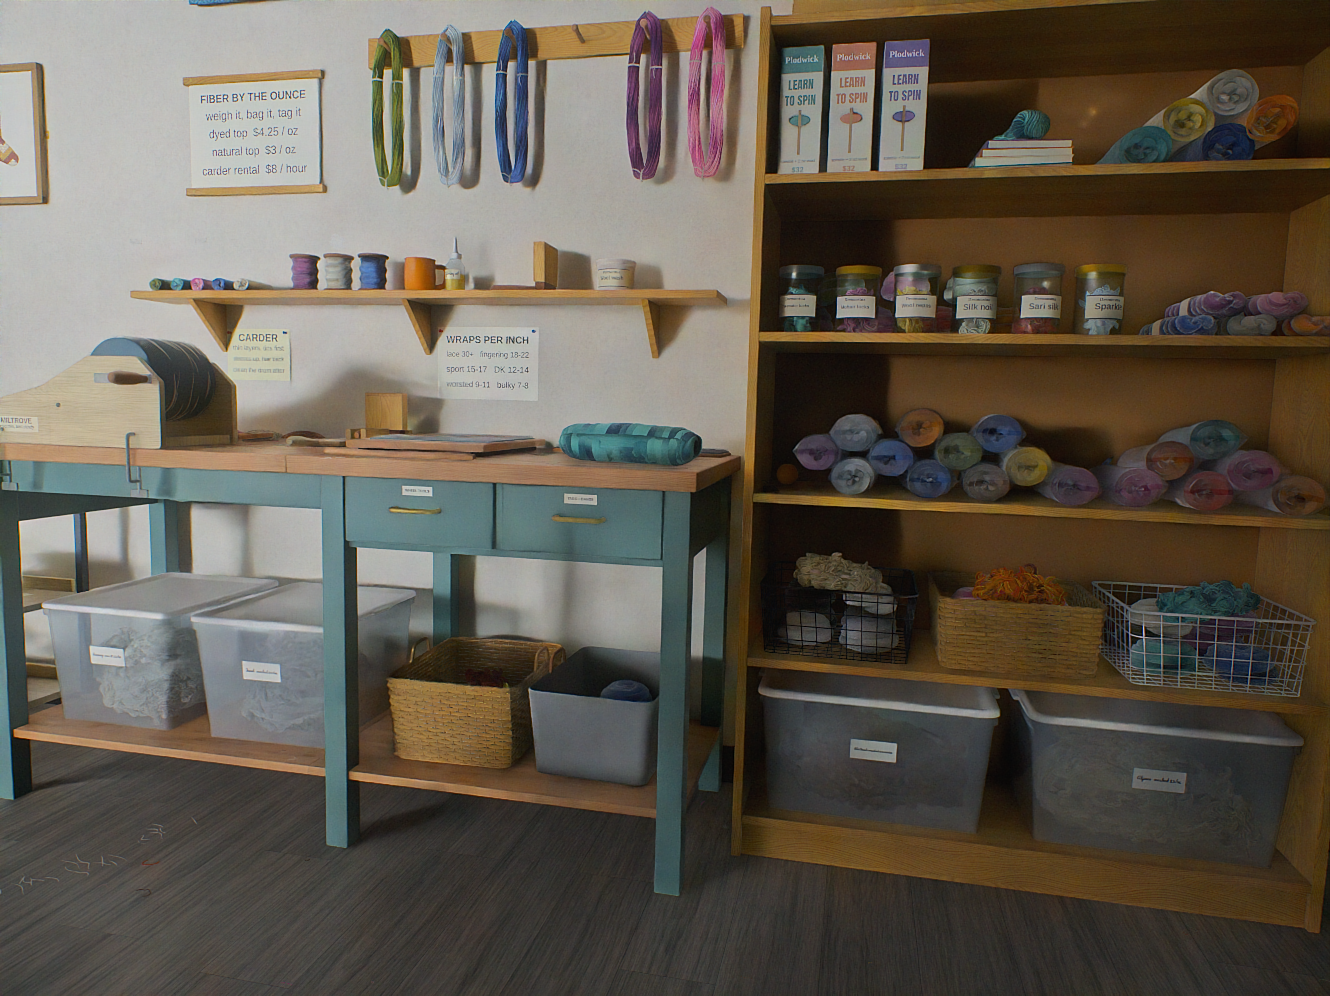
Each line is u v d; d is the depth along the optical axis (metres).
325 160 2.529
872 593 1.950
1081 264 2.128
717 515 2.259
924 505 1.881
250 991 1.539
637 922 1.774
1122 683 1.871
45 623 2.898
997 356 2.188
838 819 2.024
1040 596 1.886
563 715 1.992
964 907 1.858
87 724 2.266
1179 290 2.088
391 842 2.067
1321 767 1.778
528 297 2.264
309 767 2.047
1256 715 1.951
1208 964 1.685
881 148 1.867
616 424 1.935
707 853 2.054
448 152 2.448
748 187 2.285
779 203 2.066
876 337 1.868
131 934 1.691
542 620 2.523
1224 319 1.856
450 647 2.433
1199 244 2.070
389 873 1.932
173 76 2.606
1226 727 1.870
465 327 2.484
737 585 2.392
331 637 1.990
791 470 2.171
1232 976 1.651
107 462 2.013
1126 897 1.884
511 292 2.271
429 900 1.832
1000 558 2.233
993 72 2.078
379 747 2.166
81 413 2.025
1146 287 2.103
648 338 2.379
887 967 1.651
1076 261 2.130
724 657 2.372
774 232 2.128
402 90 2.407
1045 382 2.170
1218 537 2.121
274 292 2.415
